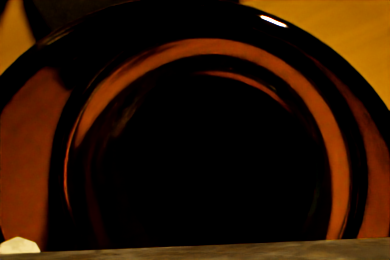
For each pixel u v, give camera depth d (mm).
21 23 175
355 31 173
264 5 172
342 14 172
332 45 174
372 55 175
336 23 173
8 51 177
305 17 173
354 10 172
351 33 173
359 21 173
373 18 172
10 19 175
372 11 172
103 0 147
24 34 176
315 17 173
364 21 173
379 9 172
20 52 177
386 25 173
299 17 173
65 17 148
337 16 172
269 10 172
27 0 173
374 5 171
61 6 146
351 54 175
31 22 175
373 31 173
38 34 176
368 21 173
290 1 172
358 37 174
